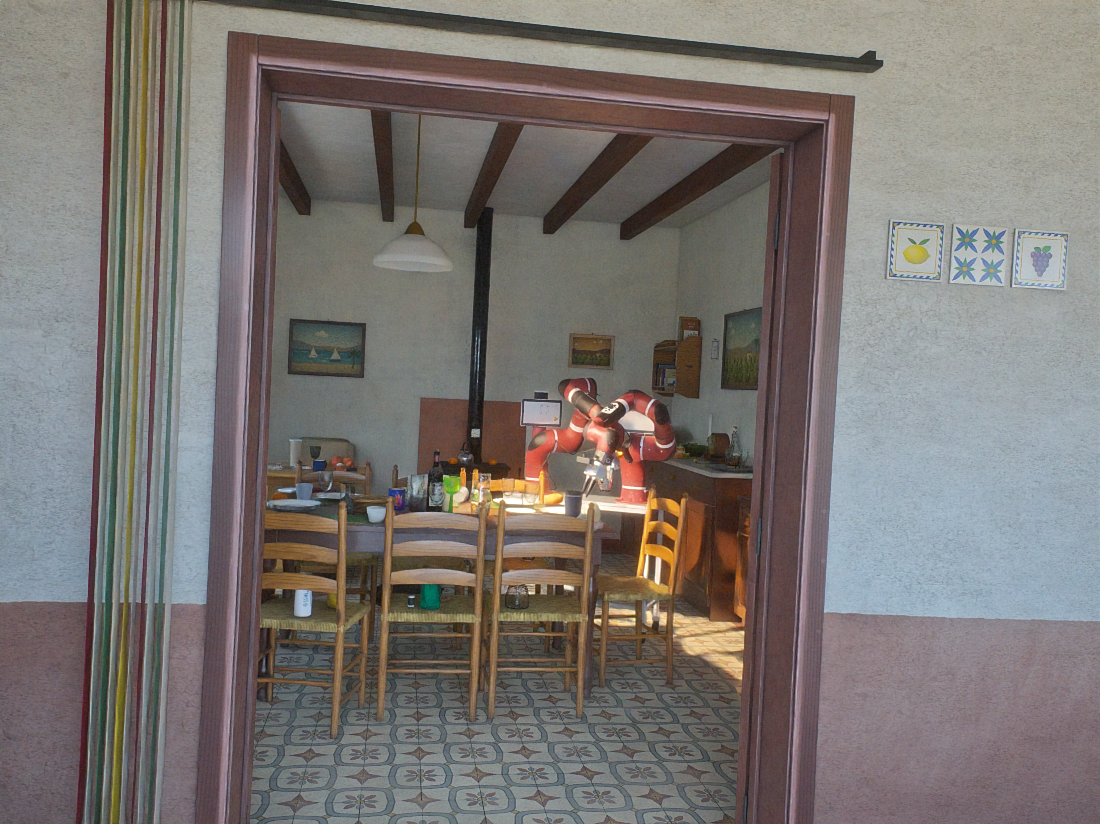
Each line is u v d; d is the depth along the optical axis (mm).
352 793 3219
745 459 6565
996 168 2468
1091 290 2521
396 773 3396
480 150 6003
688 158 5943
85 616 2170
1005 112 2466
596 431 4729
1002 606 2514
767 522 2600
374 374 8070
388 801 3171
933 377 2463
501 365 8231
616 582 4765
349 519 4197
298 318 7960
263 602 4073
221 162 2180
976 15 2445
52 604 2159
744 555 5634
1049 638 2537
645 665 4877
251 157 2176
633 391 5028
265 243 2358
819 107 2376
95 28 2131
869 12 2402
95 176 2141
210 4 2165
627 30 2311
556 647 5095
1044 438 2516
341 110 5277
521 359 8256
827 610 2441
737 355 6855
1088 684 2559
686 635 5524
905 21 2417
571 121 2474
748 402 6616
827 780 2457
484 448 8222
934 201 2446
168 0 2151
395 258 4360
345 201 7982
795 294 2515
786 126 2432
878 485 2451
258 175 2207
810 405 2406
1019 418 2503
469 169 6548
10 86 2109
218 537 2194
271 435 7960
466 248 8151
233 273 2178
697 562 6108
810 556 2415
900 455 2457
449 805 3162
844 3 2391
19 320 2127
